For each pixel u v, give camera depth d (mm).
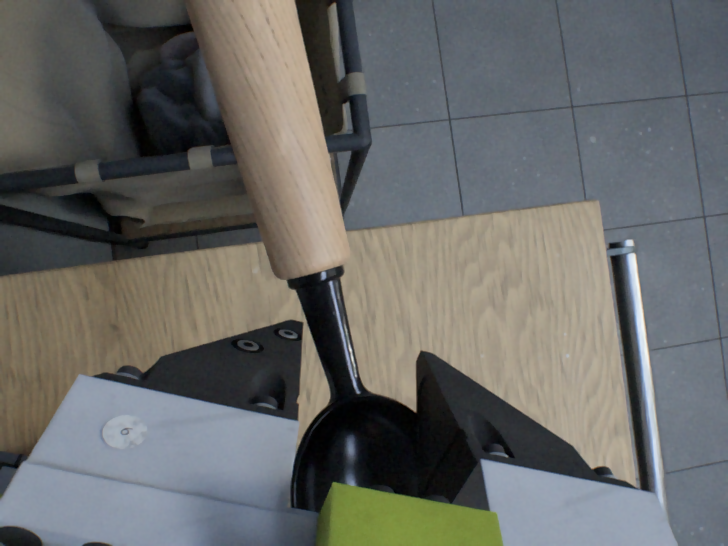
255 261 378
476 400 151
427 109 1289
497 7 1311
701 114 1357
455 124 1295
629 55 1341
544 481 116
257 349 142
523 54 1315
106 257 1087
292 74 153
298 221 154
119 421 97
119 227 1102
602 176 1329
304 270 156
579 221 401
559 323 399
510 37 1312
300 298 165
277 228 155
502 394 394
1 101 667
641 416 474
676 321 1341
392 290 387
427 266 390
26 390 362
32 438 362
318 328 164
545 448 133
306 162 154
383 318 386
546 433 142
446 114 1294
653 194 1341
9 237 740
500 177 1304
